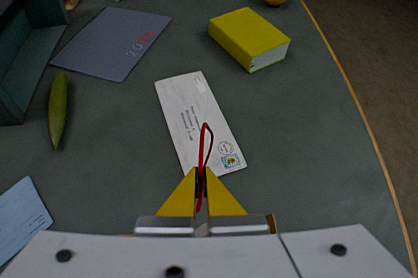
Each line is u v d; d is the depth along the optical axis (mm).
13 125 405
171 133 418
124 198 355
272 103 471
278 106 468
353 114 474
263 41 494
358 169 407
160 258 79
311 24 639
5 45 453
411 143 1445
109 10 607
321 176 396
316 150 422
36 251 74
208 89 474
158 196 361
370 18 2299
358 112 478
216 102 460
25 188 341
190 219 106
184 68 504
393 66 1875
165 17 597
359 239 86
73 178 363
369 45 1998
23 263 67
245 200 368
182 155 397
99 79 476
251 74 508
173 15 610
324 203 372
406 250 331
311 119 458
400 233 347
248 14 543
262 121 446
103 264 74
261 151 414
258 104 467
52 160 376
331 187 387
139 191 363
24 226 309
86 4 635
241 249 85
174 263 77
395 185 1273
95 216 336
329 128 450
